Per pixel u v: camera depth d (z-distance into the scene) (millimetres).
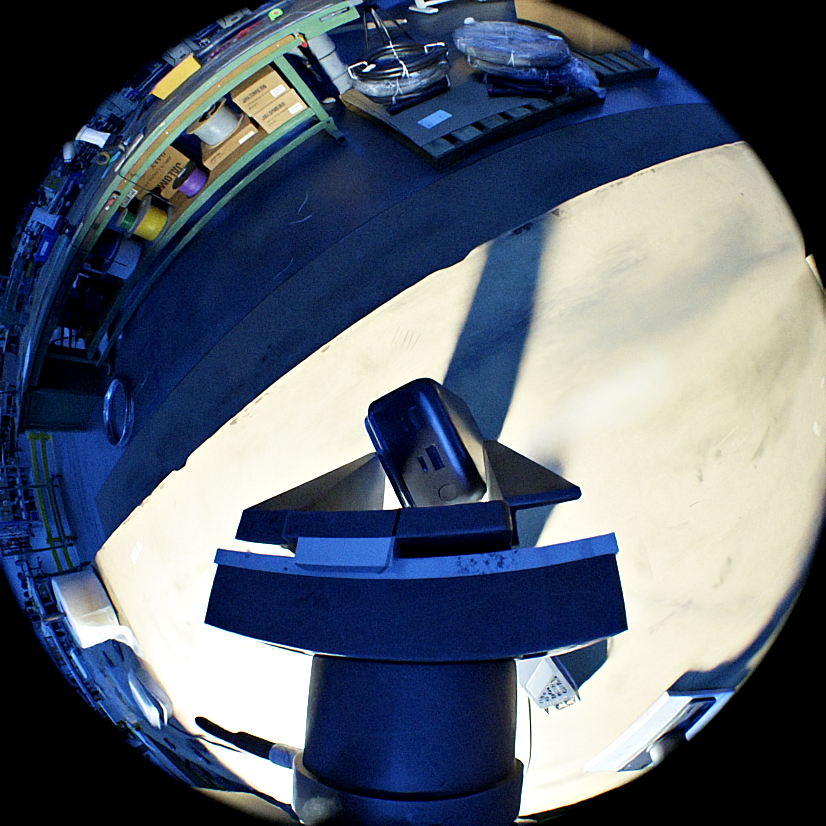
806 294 172
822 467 160
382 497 163
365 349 347
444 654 51
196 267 1656
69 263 888
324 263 1376
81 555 2294
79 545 2296
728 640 193
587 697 251
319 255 1386
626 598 257
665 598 241
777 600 167
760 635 167
